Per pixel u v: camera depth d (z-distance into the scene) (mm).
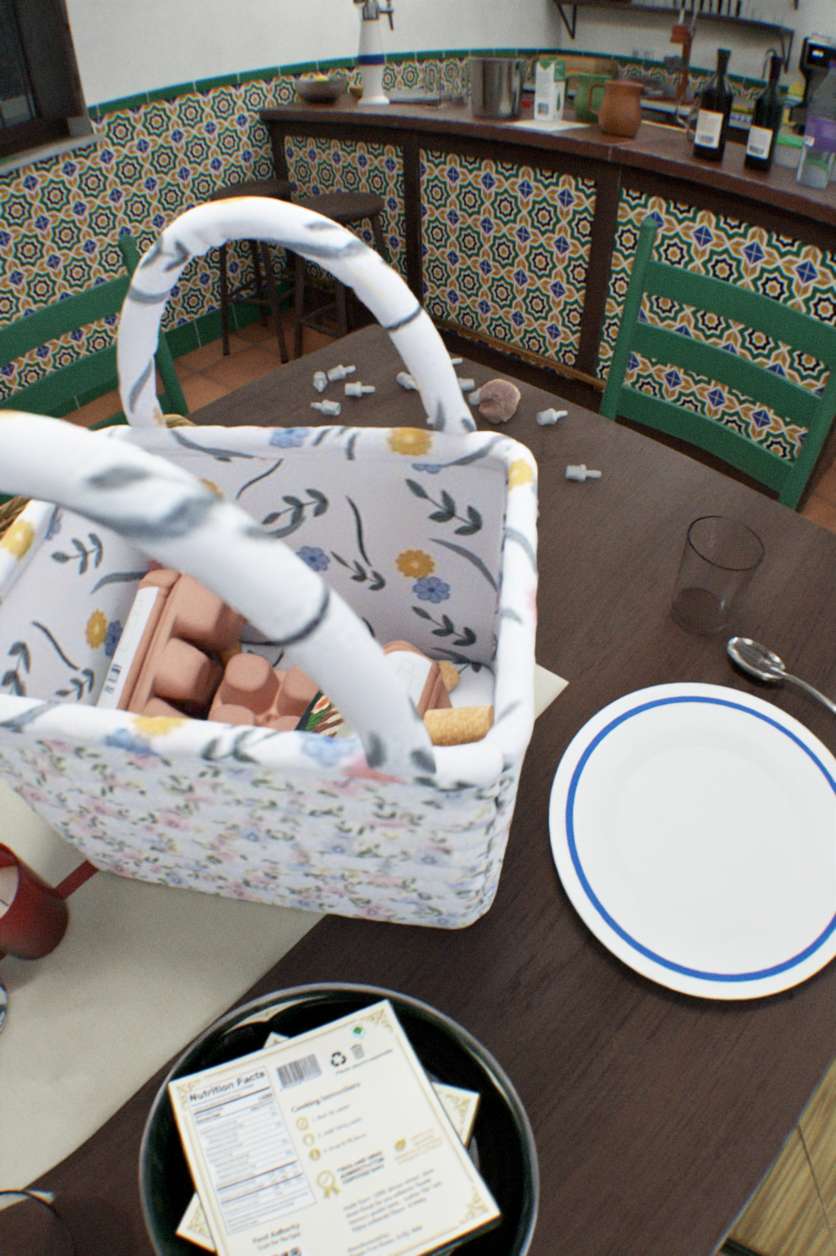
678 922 427
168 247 318
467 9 2513
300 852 356
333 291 2647
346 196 1979
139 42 1694
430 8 2383
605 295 1815
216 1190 246
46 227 1874
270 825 324
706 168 1334
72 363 981
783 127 2359
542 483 755
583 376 1996
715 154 1380
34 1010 389
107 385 2412
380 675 219
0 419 158
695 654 591
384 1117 280
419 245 2167
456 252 2098
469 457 415
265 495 459
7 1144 325
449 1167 259
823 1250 457
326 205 1910
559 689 568
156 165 2033
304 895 413
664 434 1972
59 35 1381
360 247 321
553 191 1714
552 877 462
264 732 274
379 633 561
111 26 1589
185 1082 291
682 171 1379
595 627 614
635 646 598
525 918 443
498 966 421
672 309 1705
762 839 467
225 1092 288
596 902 431
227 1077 295
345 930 439
